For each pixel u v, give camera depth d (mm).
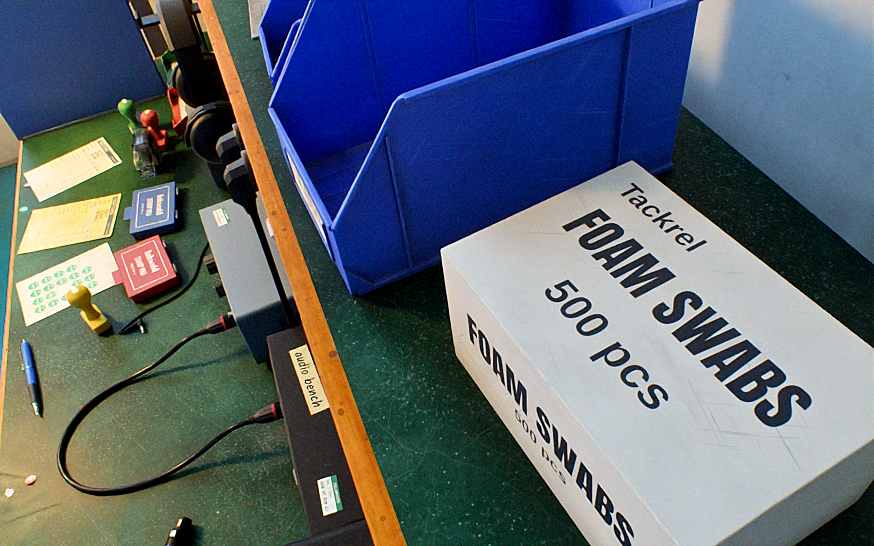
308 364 709
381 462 349
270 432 812
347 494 607
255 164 534
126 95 1329
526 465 340
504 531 319
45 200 1169
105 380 891
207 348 910
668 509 232
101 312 955
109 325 947
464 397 370
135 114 1242
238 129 612
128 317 963
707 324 282
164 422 837
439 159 388
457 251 326
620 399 263
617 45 389
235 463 789
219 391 860
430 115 366
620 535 268
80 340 943
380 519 329
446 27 497
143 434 829
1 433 851
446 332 401
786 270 406
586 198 341
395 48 491
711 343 275
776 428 248
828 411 250
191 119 838
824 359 265
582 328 287
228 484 772
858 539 300
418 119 364
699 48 556
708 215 444
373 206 390
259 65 636
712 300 290
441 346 395
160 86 1345
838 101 444
